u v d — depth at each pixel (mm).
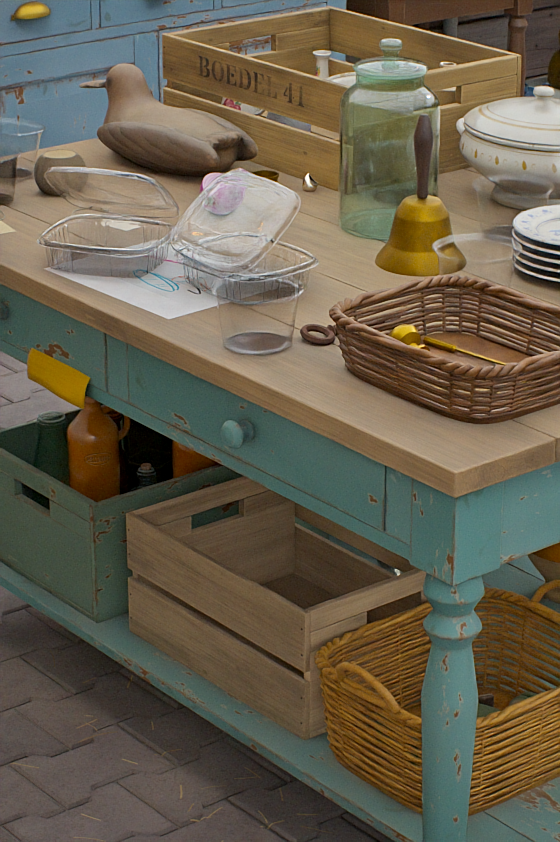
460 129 3447
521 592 3536
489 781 2913
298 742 3109
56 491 3434
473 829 2902
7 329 3230
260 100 3549
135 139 3518
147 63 5050
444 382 2580
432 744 2676
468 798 2722
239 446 2797
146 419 2998
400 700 3165
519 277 3076
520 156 3285
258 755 3405
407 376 2629
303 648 3059
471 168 3577
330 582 3511
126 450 3803
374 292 2781
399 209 3099
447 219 3096
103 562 3407
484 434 2560
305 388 2692
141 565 3339
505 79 3571
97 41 4946
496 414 2578
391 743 2920
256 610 3126
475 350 2790
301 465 2744
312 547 3526
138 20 4997
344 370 2747
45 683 3610
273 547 3533
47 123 4931
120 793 3301
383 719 2910
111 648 3364
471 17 6276
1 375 4880
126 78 3592
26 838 3188
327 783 3008
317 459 2715
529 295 3011
